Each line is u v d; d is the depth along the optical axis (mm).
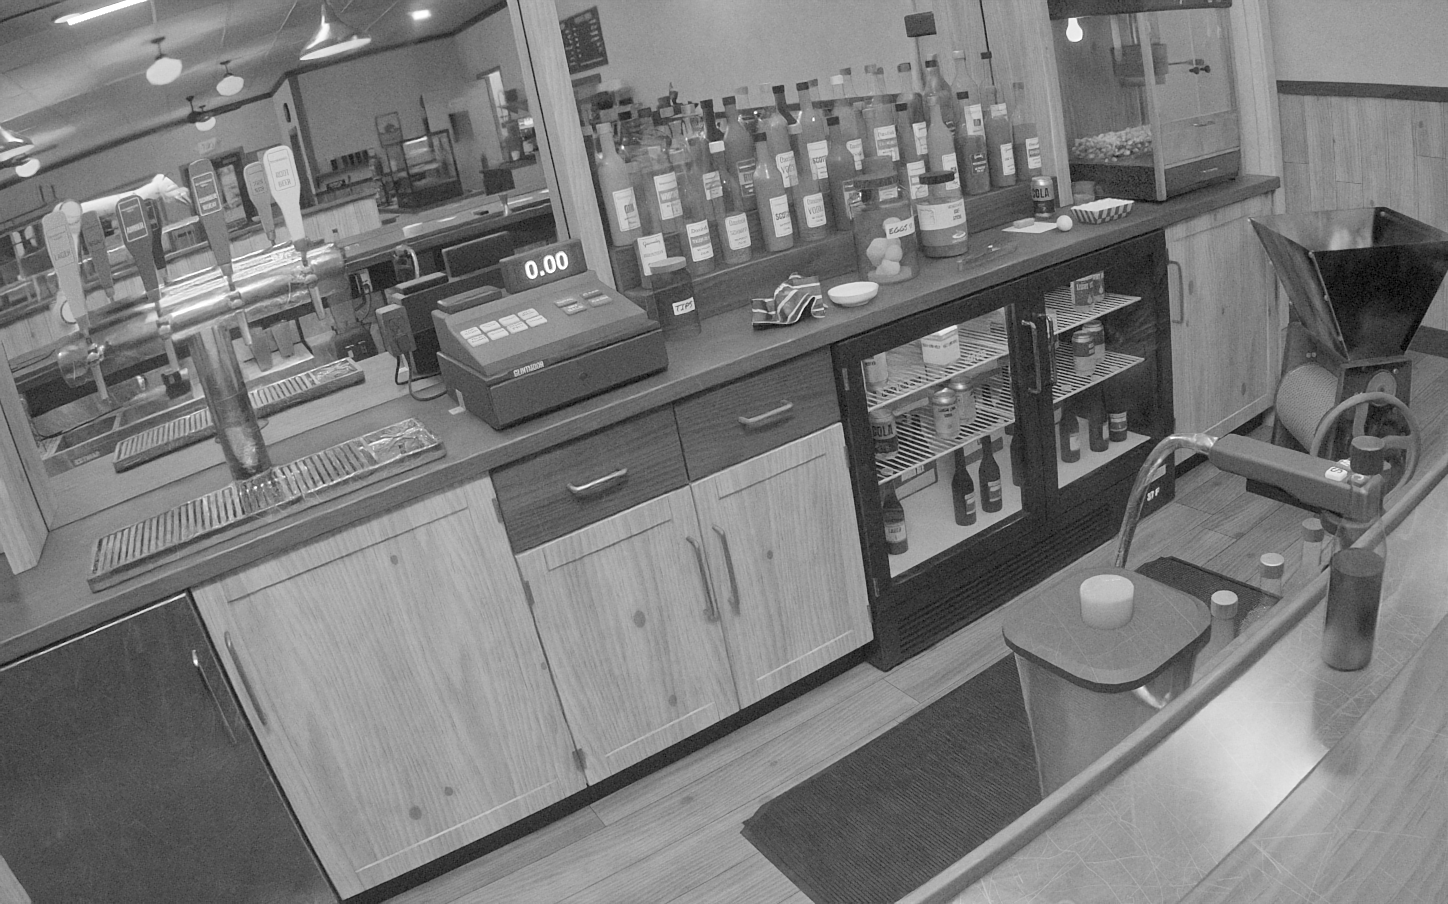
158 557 1587
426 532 1822
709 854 2016
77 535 1863
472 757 1977
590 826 2162
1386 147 3485
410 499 1768
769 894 1879
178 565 1585
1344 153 3681
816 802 2101
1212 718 606
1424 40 3131
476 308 2067
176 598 1576
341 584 1757
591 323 1991
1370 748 500
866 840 1962
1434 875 402
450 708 1928
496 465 1838
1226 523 2800
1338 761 500
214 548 1626
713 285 2403
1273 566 1222
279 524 1673
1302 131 3828
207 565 1597
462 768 1971
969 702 2311
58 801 1514
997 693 2321
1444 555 693
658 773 2300
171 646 1587
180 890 1674
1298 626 668
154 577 1555
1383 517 749
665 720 2204
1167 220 2675
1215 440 949
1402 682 541
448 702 1923
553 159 2348
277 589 1696
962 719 2258
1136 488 1056
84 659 1504
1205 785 552
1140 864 510
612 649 2090
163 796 1626
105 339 1679
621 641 2097
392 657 1841
